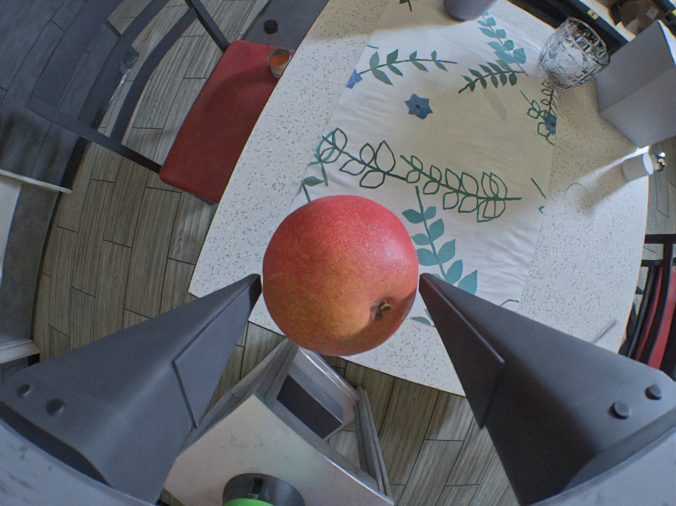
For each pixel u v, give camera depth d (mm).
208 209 1077
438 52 333
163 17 1113
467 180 327
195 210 1076
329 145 327
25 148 711
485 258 324
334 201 129
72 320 1054
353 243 112
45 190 967
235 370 1056
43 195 963
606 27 729
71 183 1061
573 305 324
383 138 328
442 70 332
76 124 357
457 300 99
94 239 1069
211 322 83
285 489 423
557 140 332
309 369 912
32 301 1033
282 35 1101
